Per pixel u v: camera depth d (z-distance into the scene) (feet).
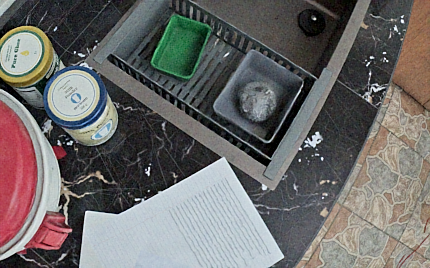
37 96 2.092
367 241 3.972
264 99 2.355
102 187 2.086
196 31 2.679
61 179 2.112
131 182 2.093
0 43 1.972
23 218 1.395
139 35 2.635
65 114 1.810
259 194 2.027
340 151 2.091
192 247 1.922
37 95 2.080
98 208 2.037
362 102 2.207
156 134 2.201
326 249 4.013
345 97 2.229
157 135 2.198
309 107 2.199
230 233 1.943
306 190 2.014
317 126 2.166
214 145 2.153
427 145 4.412
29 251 1.933
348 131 2.138
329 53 2.586
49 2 2.283
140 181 2.093
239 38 2.515
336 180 2.021
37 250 1.937
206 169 2.102
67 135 2.220
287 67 3.064
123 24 2.489
